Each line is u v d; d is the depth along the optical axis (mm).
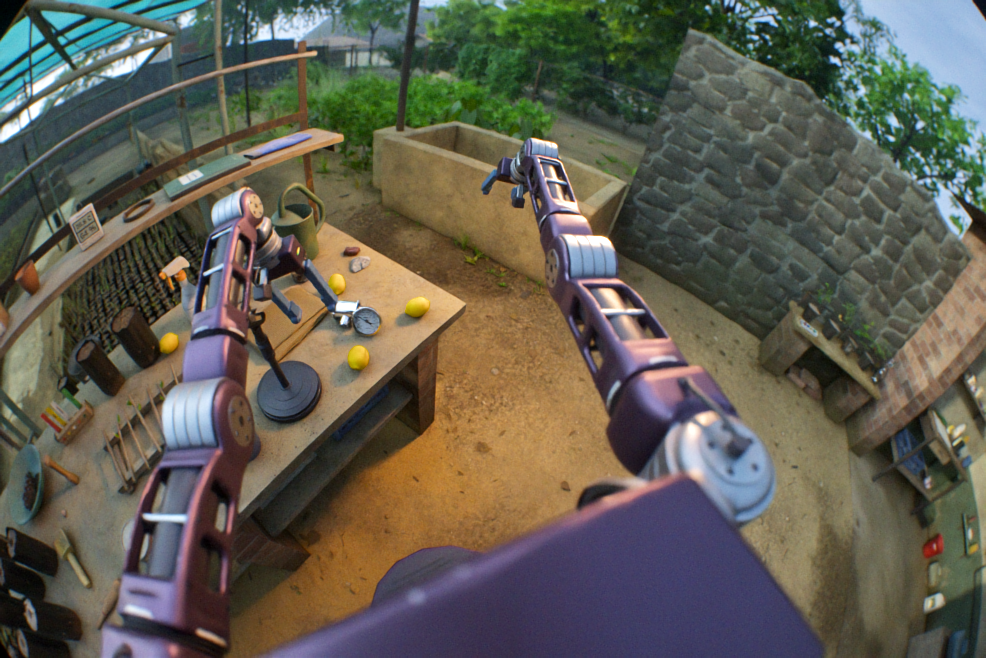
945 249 956
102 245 384
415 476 1407
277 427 653
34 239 1658
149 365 636
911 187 1018
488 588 96
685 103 1880
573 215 493
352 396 750
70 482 332
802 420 2041
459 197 2366
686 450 202
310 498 944
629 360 290
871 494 1588
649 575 104
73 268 323
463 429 1609
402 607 86
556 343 2101
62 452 359
